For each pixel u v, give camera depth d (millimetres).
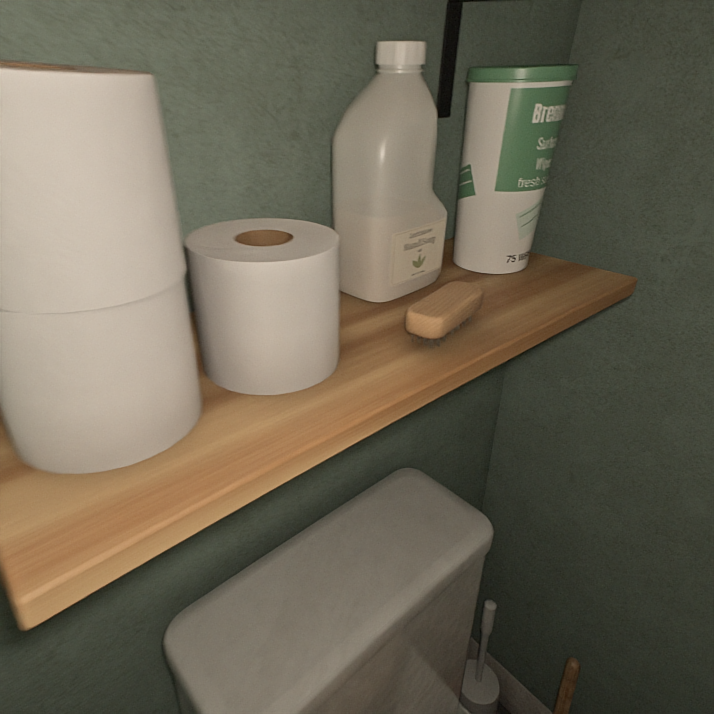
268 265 339
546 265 640
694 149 699
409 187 493
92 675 607
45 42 375
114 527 277
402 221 504
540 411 985
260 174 512
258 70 475
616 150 761
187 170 464
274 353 369
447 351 447
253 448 332
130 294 277
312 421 357
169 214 291
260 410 368
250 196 513
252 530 695
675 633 936
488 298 550
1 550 267
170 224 293
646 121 727
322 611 620
